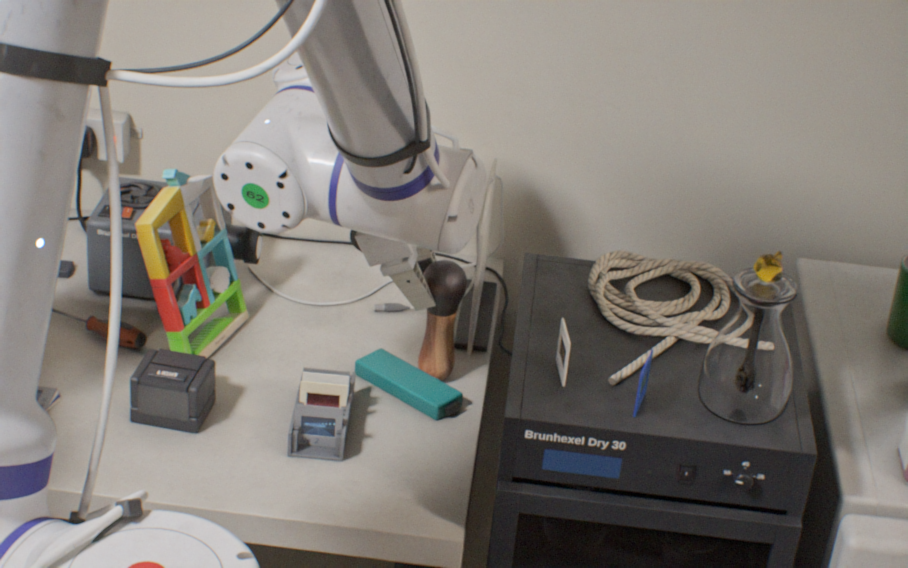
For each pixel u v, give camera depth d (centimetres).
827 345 187.1
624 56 198.3
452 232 153.0
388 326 196.0
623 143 204.0
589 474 158.5
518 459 158.5
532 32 197.9
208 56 203.2
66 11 108.9
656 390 162.5
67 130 111.8
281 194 155.3
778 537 158.1
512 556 162.2
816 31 194.5
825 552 165.4
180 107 207.0
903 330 186.8
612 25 196.5
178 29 201.8
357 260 209.6
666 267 182.5
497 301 203.5
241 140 156.1
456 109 203.8
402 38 125.9
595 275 179.1
